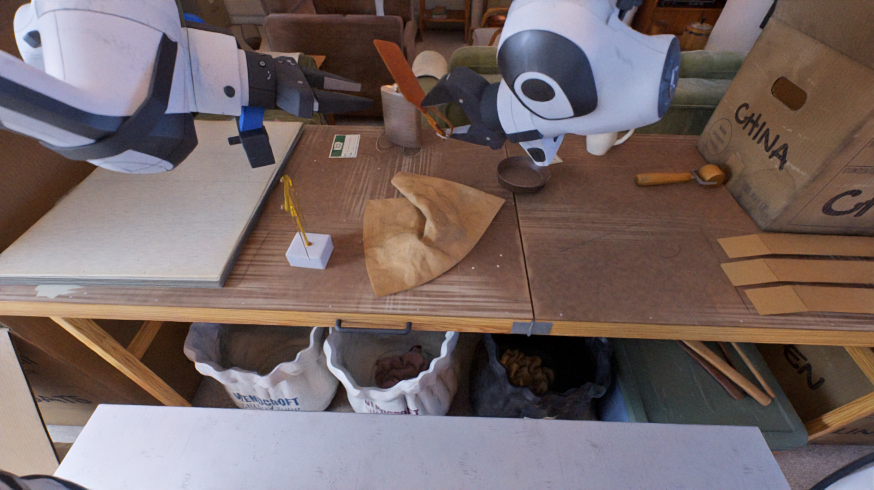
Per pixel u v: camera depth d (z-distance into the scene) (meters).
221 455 0.508
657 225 0.685
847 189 0.596
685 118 0.967
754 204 0.692
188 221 0.647
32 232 0.624
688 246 0.649
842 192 0.601
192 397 1.185
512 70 0.323
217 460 0.503
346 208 0.709
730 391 0.925
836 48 0.555
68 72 0.278
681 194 0.750
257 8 3.677
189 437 0.523
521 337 1.308
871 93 0.506
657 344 1.025
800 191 0.605
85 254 0.591
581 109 0.342
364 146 0.860
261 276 0.593
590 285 0.588
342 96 0.477
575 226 0.681
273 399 0.993
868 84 0.510
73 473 0.491
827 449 1.108
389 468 0.499
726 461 0.509
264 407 1.022
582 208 0.716
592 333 0.569
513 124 0.438
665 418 0.890
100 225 0.637
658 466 0.504
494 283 0.588
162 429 0.530
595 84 0.323
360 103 0.491
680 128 0.986
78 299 0.559
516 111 0.423
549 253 0.634
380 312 0.549
